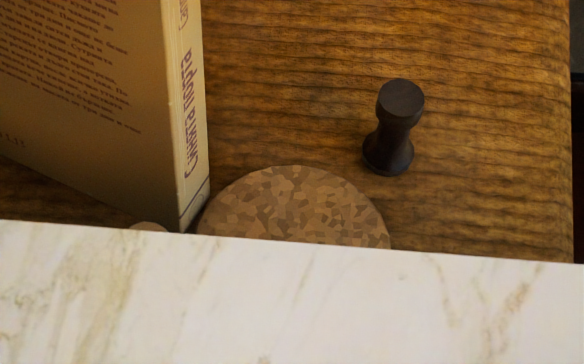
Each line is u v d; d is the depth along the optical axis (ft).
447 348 1.335
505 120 2.473
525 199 2.398
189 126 2.147
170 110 2.057
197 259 1.379
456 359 1.329
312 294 1.361
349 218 2.324
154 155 2.168
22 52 2.128
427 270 1.376
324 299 1.359
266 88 2.484
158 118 2.086
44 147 2.310
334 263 1.379
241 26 2.546
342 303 1.357
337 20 2.554
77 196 2.361
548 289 1.368
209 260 1.378
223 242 1.389
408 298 1.361
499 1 2.597
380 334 1.341
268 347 1.333
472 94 2.494
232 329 1.341
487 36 2.554
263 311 1.351
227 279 1.368
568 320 1.351
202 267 1.374
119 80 2.060
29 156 2.356
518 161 2.435
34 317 1.345
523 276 1.375
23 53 2.128
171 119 2.074
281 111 2.461
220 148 2.420
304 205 2.334
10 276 1.366
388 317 1.350
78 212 2.347
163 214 2.290
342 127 2.447
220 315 1.349
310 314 1.351
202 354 1.328
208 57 2.514
